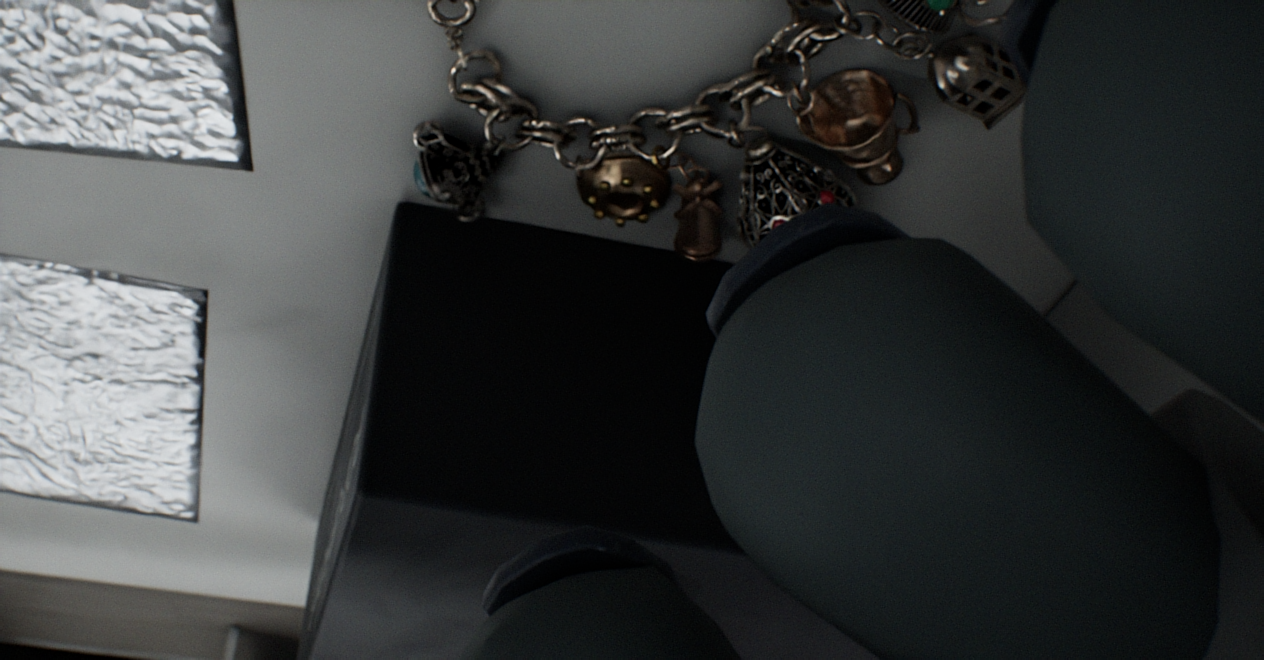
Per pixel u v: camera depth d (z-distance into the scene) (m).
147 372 0.288
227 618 2.718
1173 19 0.050
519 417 0.209
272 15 0.195
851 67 0.196
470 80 0.204
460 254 0.226
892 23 0.188
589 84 0.203
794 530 0.072
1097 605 0.070
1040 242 0.227
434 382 0.209
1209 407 0.083
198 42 0.201
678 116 0.198
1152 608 0.071
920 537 0.069
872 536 0.070
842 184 0.206
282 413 0.300
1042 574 0.069
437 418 0.206
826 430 0.070
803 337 0.072
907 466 0.068
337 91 0.208
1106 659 0.072
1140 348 0.211
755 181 0.207
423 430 0.204
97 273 0.257
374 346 0.216
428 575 0.220
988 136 0.206
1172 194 0.050
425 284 0.220
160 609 2.704
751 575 0.210
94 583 2.607
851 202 0.207
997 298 0.072
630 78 0.201
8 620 2.840
